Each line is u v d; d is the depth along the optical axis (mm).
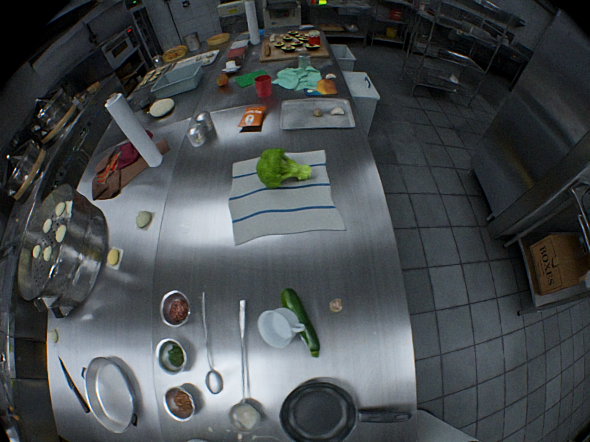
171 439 525
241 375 581
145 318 648
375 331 641
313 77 1017
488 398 1221
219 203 769
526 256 1299
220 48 1270
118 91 1670
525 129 946
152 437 520
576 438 888
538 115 786
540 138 845
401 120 1995
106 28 1189
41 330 917
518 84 829
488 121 2126
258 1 2005
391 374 602
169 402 544
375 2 2072
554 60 443
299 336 639
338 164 814
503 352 1320
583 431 890
